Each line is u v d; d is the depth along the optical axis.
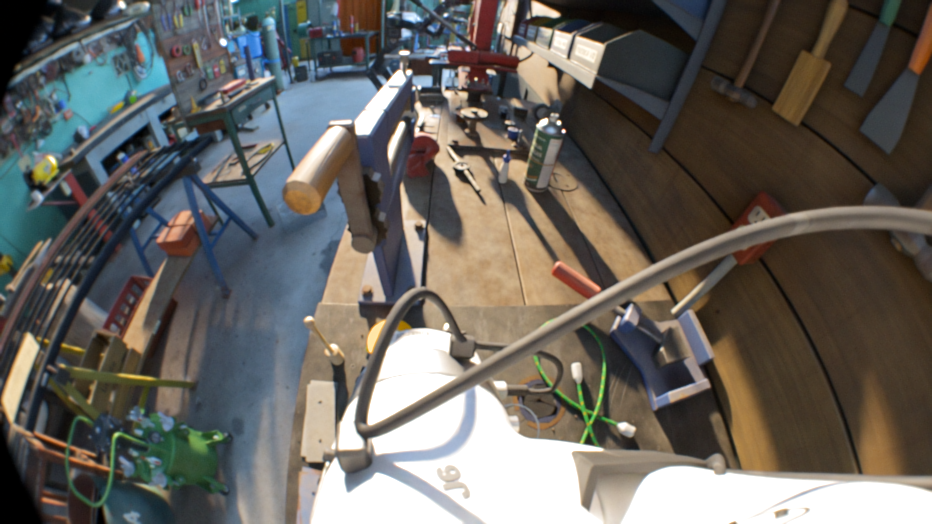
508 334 0.401
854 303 0.156
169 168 0.737
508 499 0.053
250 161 1.358
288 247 1.480
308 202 0.127
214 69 0.920
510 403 0.334
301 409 0.275
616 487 0.066
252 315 1.149
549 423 0.322
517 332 0.405
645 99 0.435
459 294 0.437
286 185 0.119
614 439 0.314
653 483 0.058
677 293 0.494
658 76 0.414
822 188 0.197
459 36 1.070
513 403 0.335
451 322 0.106
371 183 0.230
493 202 0.608
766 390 0.272
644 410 0.345
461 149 0.756
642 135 0.582
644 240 0.602
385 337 0.068
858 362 0.139
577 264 0.524
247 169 1.205
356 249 0.261
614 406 0.346
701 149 0.413
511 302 0.443
